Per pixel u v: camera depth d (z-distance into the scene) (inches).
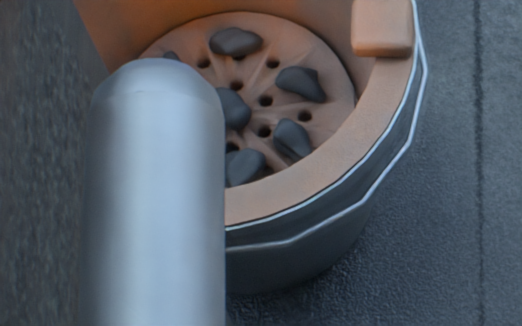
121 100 15.25
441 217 48.07
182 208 14.81
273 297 46.63
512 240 47.76
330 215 39.98
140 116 15.13
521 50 51.07
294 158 42.71
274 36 45.06
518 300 46.81
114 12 42.75
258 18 45.35
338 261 47.26
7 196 18.06
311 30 45.52
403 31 38.15
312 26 45.29
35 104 19.73
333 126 43.69
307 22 45.29
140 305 14.18
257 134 43.86
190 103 15.43
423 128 49.56
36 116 19.74
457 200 48.37
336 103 44.05
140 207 14.66
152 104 15.20
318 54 44.81
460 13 51.70
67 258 20.95
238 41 44.14
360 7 38.45
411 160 49.00
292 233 39.32
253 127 43.60
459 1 51.93
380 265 47.23
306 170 37.10
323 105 44.00
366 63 42.33
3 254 17.71
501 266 47.33
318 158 37.26
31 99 19.53
